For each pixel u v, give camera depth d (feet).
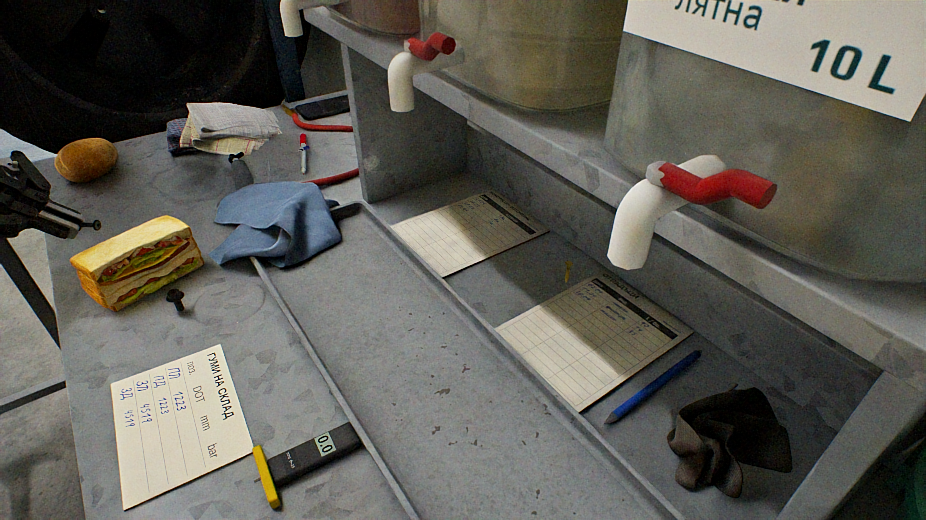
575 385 1.777
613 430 1.660
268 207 2.430
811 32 0.659
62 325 2.000
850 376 1.560
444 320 2.014
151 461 1.563
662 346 1.913
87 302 2.097
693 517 1.452
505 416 1.686
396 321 2.009
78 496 4.556
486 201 2.653
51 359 5.722
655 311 2.052
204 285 2.177
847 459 0.991
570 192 2.287
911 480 1.049
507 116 1.253
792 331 1.661
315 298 2.105
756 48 0.719
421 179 2.759
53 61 3.175
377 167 2.566
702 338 1.962
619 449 1.609
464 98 1.367
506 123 1.259
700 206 0.956
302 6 1.690
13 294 6.511
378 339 1.938
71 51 3.784
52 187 2.762
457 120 2.697
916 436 1.468
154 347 1.917
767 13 0.692
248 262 2.294
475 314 1.960
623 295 2.121
